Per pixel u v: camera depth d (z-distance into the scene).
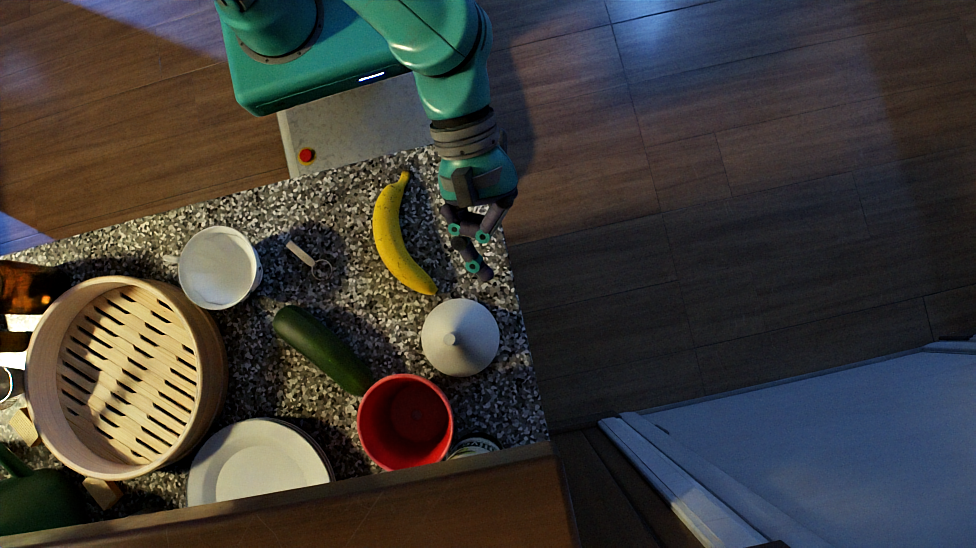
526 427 0.693
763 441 1.029
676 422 1.354
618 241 1.585
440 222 0.721
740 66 1.587
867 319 1.503
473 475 0.161
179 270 0.676
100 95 1.779
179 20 1.770
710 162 1.576
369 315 0.722
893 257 1.507
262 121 1.715
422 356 0.711
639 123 1.603
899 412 0.991
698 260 1.560
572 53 1.637
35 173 1.783
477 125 0.484
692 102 1.593
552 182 1.615
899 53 1.544
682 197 1.576
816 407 1.178
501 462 0.163
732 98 1.582
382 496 0.162
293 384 0.725
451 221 0.551
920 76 1.533
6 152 1.801
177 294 0.723
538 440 0.690
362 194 0.734
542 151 1.624
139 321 0.734
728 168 1.570
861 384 1.281
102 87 1.781
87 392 0.752
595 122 1.616
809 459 0.871
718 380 1.531
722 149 1.575
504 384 0.699
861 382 1.301
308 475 0.690
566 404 1.567
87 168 1.764
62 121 1.787
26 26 1.831
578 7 1.645
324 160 1.428
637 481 0.924
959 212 1.496
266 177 1.700
